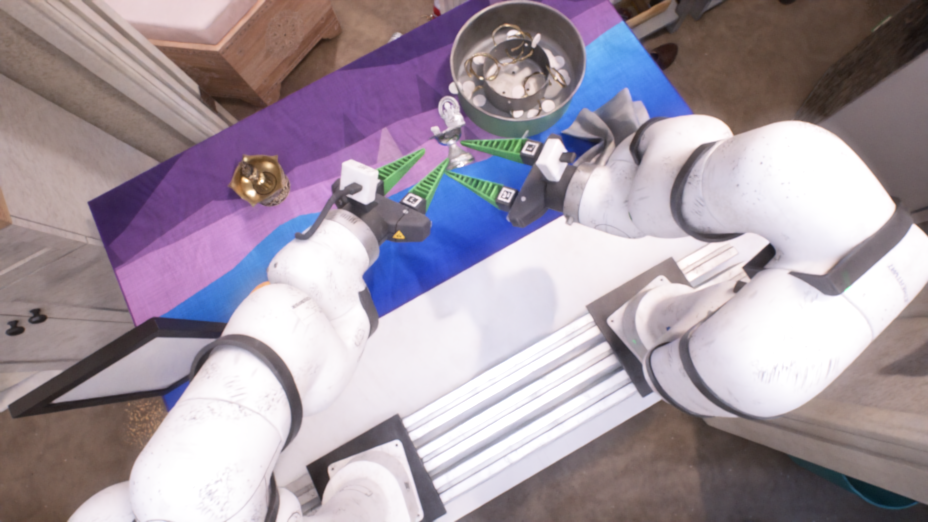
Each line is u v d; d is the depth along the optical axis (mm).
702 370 334
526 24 900
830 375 288
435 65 929
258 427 292
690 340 349
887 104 1155
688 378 364
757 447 1443
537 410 784
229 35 1443
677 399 431
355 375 815
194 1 1389
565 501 1445
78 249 948
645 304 690
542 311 817
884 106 1164
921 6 1238
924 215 1354
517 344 808
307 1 1604
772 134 300
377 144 901
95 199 914
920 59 1024
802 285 299
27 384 1537
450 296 833
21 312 1047
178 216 896
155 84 1199
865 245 283
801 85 1677
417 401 799
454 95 913
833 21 1720
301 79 1808
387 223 513
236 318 357
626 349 751
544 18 868
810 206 289
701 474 1437
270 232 878
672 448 1457
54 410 610
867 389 926
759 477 1425
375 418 798
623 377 748
